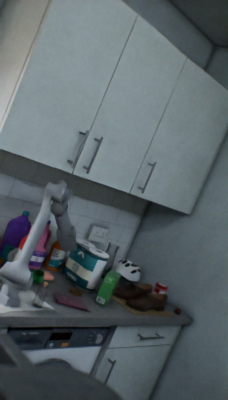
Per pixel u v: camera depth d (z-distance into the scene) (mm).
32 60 1599
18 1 1716
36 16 1613
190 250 2613
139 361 2360
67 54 1688
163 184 2373
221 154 2604
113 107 1941
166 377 2552
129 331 2192
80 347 2025
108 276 2081
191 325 2515
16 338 1723
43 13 1588
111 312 2053
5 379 637
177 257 2660
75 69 1737
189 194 2570
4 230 2186
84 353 2059
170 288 2650
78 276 2199
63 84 1725
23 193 2184
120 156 2078
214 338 2412
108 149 2010
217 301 2443
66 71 1713
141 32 1895
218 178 2586
